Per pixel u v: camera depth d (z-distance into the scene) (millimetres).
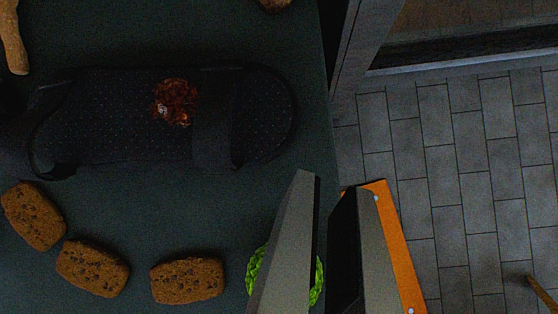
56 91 332
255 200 389
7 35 392
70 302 407
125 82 352
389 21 435
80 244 394
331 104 971
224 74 306
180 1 400
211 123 265
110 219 404
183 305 395
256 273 336
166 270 384
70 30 412
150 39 403
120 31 406
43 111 309
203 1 398
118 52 406
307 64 386
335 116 1209
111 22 407
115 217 404
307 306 74
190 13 399
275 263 79
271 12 376
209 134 265
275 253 80
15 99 406
